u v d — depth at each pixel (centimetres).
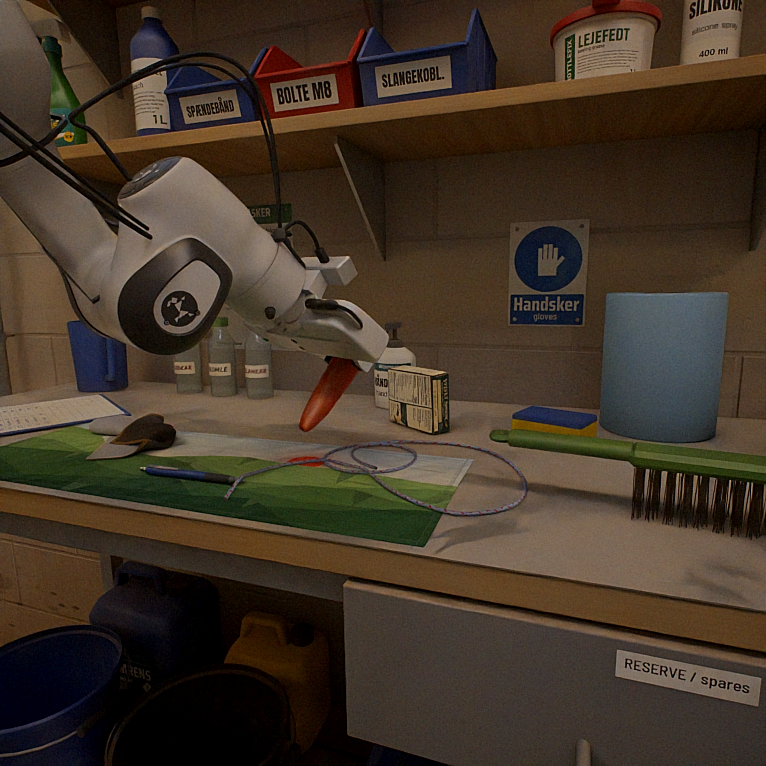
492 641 42.9
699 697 38.2
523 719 43.1
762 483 44.9
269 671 104.8
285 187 108.1
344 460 67.6
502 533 47.8
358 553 46.3
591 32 69.3
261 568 51.7
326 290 108.9
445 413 78.7
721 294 70.9
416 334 104.0
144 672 111.2
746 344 85.7
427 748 46.7
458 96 70.5
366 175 92.4
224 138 83.0
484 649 43.3
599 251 90.7
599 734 41.2
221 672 97.6
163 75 95.7
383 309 105.4
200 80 92.5
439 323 102.1
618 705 40.3
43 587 154.2
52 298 134.5
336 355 64.0
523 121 75.4
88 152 92.2
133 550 57.1
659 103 68.4
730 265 84.7
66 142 105.4
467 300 99.6
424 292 102.1
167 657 109.7
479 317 99.3
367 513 52.1
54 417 89.8
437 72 71.9
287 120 79.0
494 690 43.6
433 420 77.7
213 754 98.1
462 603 43.9
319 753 107.5
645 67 70.6
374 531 48.3
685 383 71.7
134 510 54.5
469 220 97.1
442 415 78.3
